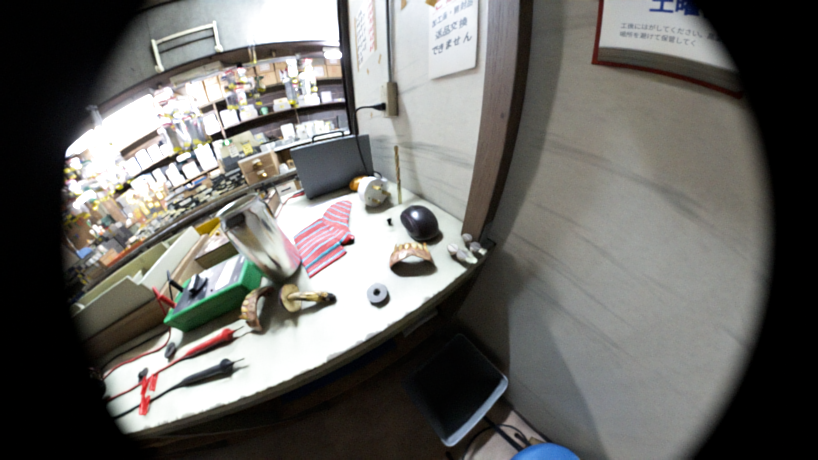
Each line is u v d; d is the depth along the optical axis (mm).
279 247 142
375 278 176
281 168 1010
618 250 81
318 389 253
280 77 1051
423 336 413
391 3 125
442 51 139
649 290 52
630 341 64
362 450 255
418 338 408
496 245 230
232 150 829
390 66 228
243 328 97
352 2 178
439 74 166
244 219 97
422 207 239
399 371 567
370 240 233
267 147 832
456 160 230
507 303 249
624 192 66
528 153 135
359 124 521
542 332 190
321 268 181
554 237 144
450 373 551
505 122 111
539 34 56
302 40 527
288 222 284
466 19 87
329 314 134
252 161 789
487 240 225
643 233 57
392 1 121
